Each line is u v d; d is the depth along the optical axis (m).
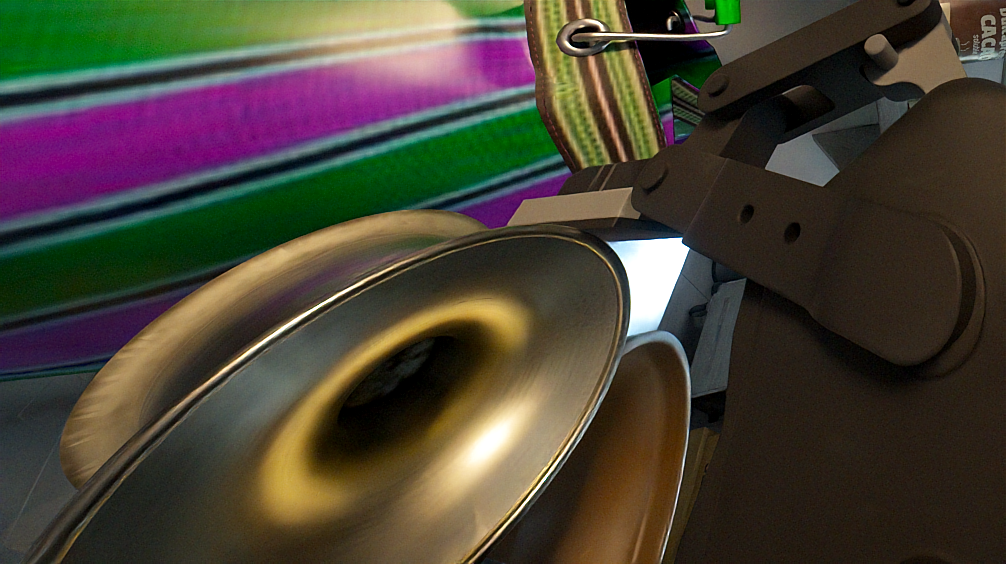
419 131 0.124
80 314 0.105
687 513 1.274
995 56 0.407
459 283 0.052
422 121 0.125
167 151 0.098
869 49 0.065
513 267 0.057
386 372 0.061
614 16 0.173
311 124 0.111
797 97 0.088
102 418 0.065
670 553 1.187
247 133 0.105
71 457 0.063
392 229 0.095
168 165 0.098
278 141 0.108
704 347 1.657
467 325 0.056
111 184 0.094
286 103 0.110
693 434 1.418
